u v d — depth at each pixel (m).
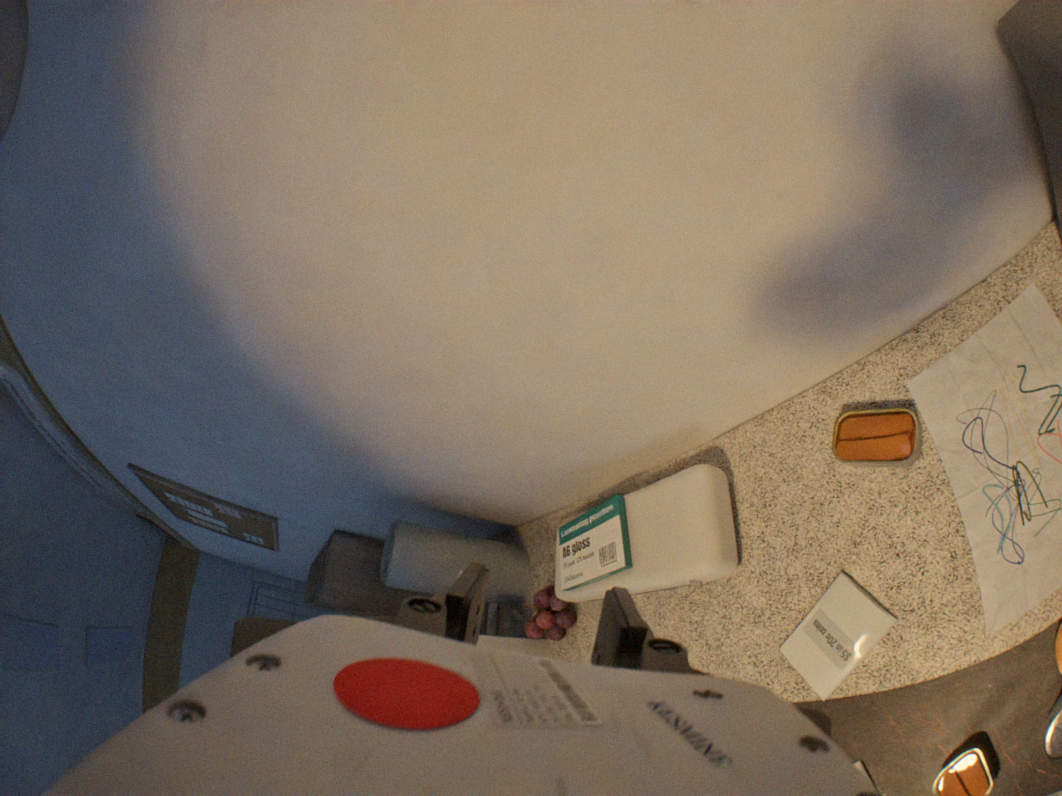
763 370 0.481
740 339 0.438
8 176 0.159
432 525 1.128
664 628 0.566
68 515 1.264
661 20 0.196
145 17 0.134
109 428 0.798
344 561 1.248
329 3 0.181
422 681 0.052
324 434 0.684
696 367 0.484
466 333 0.452
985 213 0.247
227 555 2.906
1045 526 0.184
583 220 0.329
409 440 0.679
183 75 0.196
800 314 0.398
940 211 0.265
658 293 0.391
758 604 0.457
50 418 0.770
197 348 0.488
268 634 0.075
